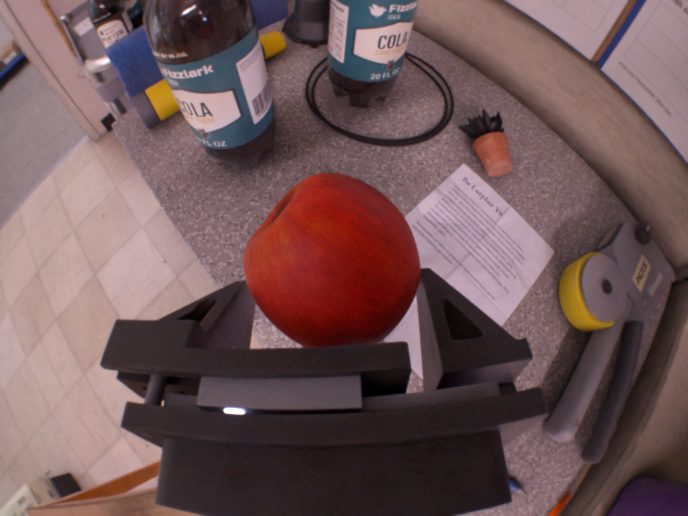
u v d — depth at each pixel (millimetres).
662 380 209
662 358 231
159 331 84
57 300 1127
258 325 253
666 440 182
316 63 354
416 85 345
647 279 232
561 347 249
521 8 243
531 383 239
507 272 271
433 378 109
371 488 57
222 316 104
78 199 1299
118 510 250
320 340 105
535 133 330
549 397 234
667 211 257
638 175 272
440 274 269
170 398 77
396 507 53
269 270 101
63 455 895
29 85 1686
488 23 306
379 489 56
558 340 251
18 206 1285
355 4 207
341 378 74
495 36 313
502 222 287
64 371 1026
